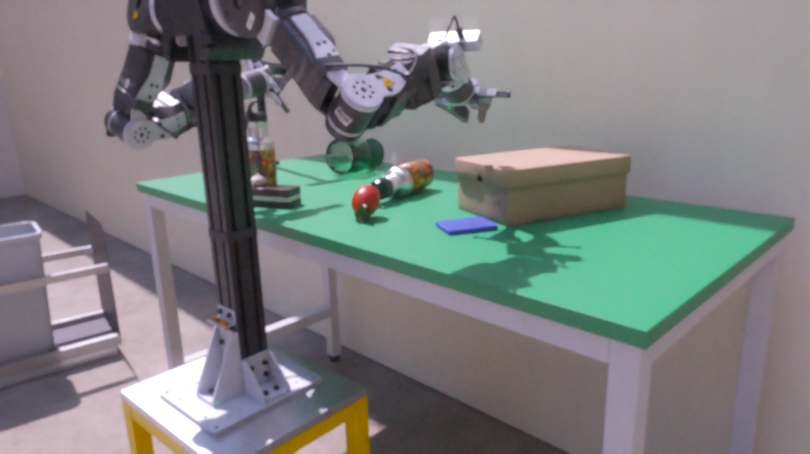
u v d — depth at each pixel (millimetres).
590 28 1380
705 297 799
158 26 1012
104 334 2387
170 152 3122
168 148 3129
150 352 2357
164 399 1113
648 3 1278
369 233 1086
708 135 1248
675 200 1324
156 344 2425
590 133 1434
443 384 1992
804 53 1102
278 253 2565
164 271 1699
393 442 1753
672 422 1439
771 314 1150
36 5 4171
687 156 1286
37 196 5233
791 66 1120
